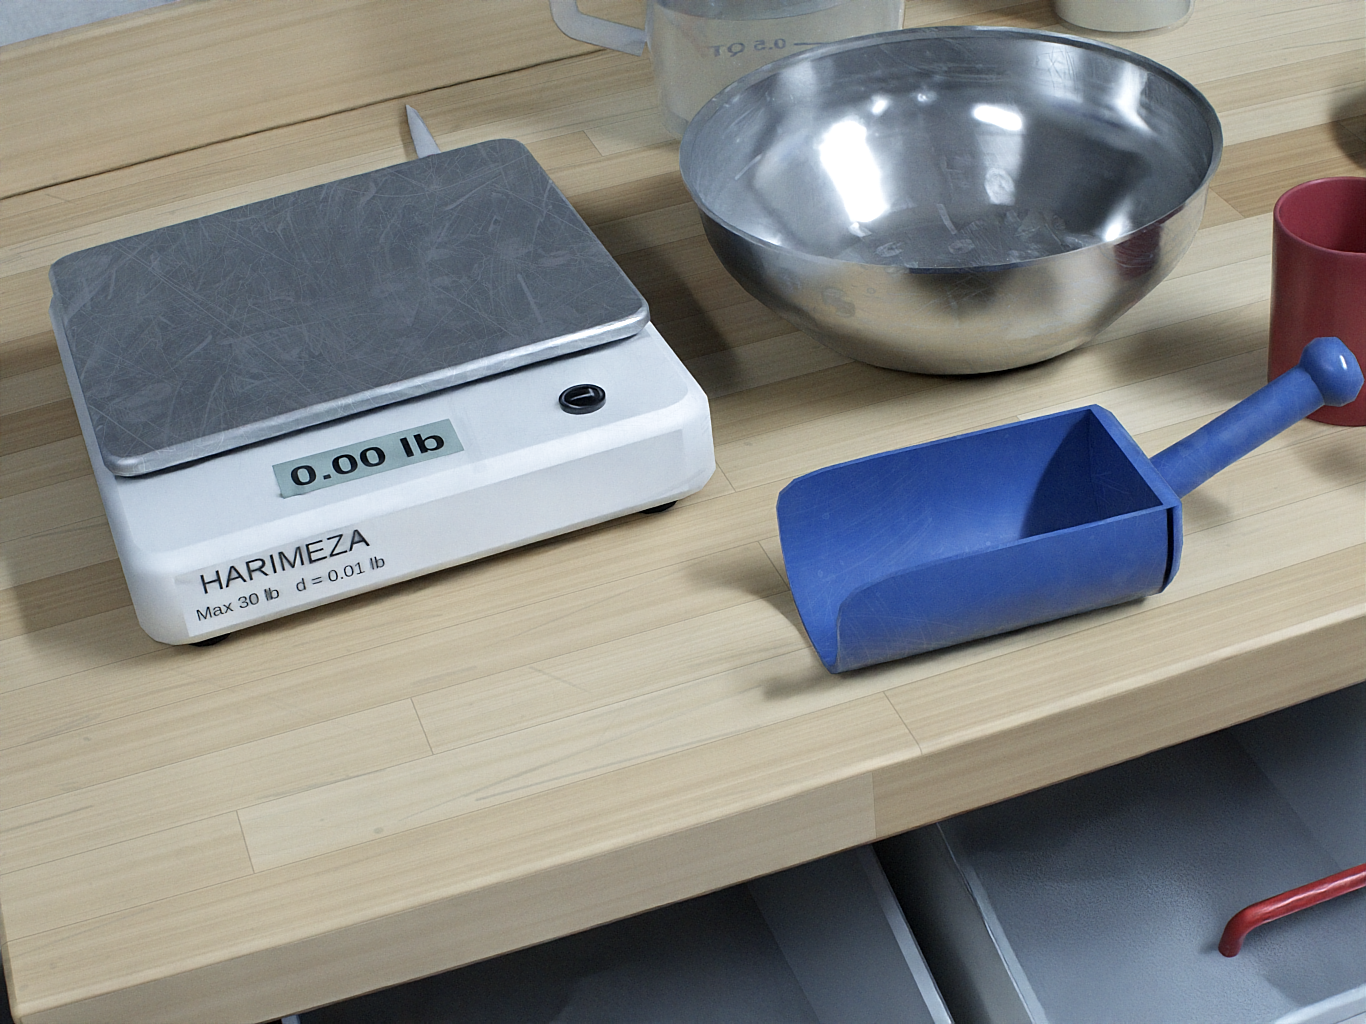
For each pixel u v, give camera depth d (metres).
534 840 0.952
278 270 1.206
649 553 1.105
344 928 0.926
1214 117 1.201
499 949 0.958
